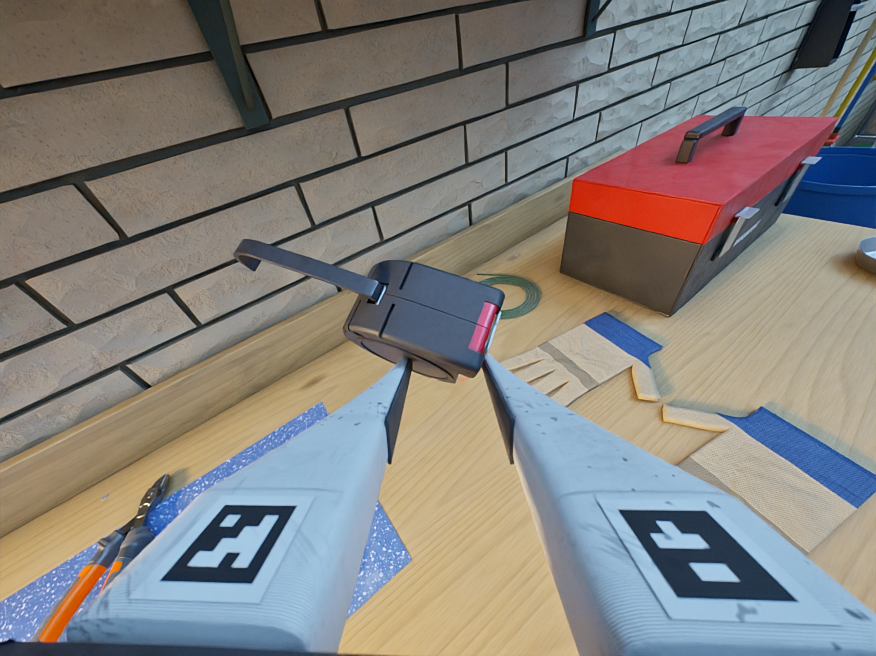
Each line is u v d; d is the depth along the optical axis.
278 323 0.500
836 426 0.338
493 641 0.262
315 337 0.535
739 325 0.457
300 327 0.509
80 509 0.416
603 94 0.692
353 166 0.459
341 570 0.050
